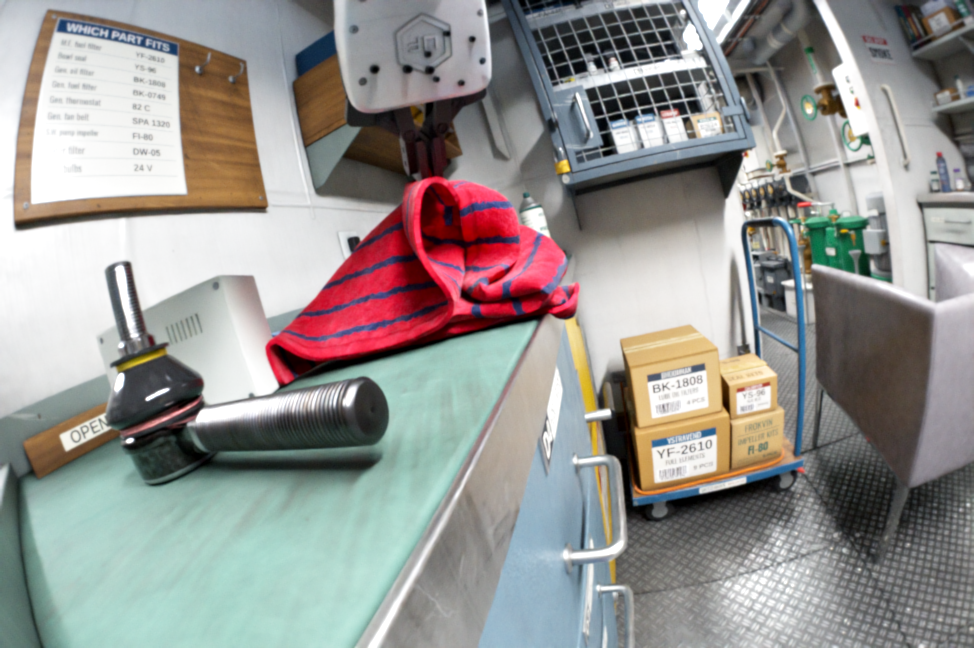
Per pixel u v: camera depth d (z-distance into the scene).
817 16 1.073
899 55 0.599
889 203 0.903
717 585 0.729
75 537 0.066
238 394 0.216
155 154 0.406
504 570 0.104
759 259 2.688
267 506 0.083
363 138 0.889
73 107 0.240
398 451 0.102
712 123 0.872
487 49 0.202
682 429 0.957
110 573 0.051
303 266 0.771
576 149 0.954
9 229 0.183
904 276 0.919
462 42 0.191
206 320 0.206
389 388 0.174
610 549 0.191
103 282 0.336
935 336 0.341
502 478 0.104
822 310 0.880
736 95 0.771
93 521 0.079
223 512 0.083
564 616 0.169
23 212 0.196
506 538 0.096
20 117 0.155
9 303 0.190
